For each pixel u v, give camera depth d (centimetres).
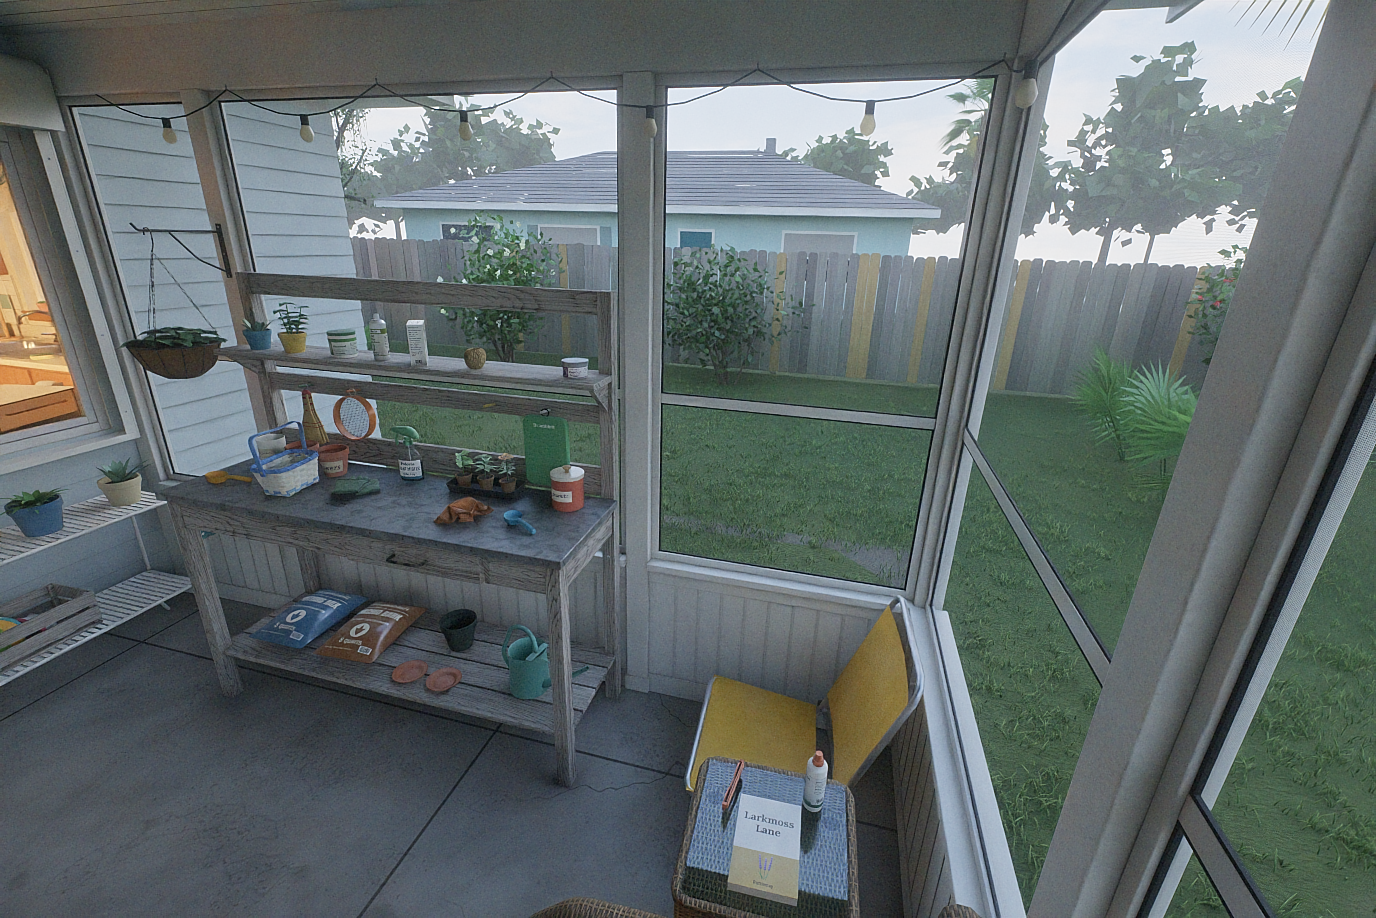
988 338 170.5
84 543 263.3
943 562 195.4
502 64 180.9
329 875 172.9
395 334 1069.3
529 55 178.0
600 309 190.1
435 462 228.4
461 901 167.2
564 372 189.2
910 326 841.9
